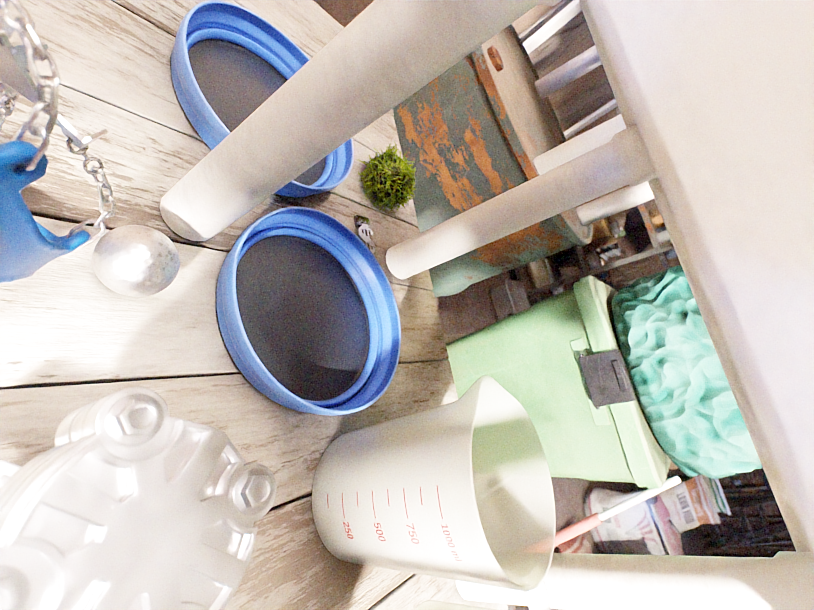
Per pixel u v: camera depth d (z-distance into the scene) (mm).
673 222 361
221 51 378
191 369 269
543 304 915
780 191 85
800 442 81
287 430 311
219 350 288
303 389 331
